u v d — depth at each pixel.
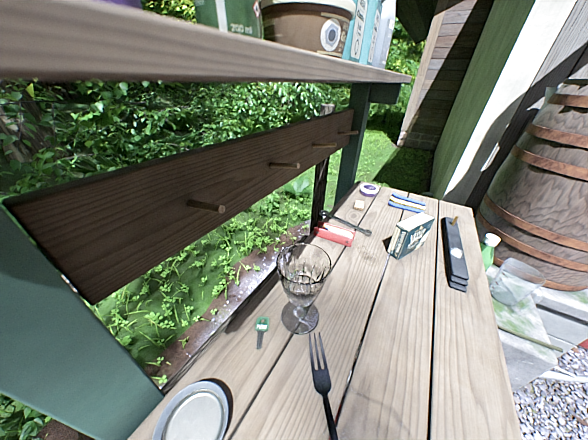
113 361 0.210
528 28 1.086
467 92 2.427
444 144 2.925
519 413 0.903
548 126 0.847
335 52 0.249
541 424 0.879
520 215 0.935
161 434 0.240
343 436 0.253
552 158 0.823
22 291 0.140
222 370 0.305
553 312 0.970
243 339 0.341
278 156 0.411
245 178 0.348
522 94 1.199
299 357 0.323
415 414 0.272
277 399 0.280
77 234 0.183
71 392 0.186
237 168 0.325
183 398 0.267
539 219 0.881
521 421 0.890
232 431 0.255
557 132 0.810
